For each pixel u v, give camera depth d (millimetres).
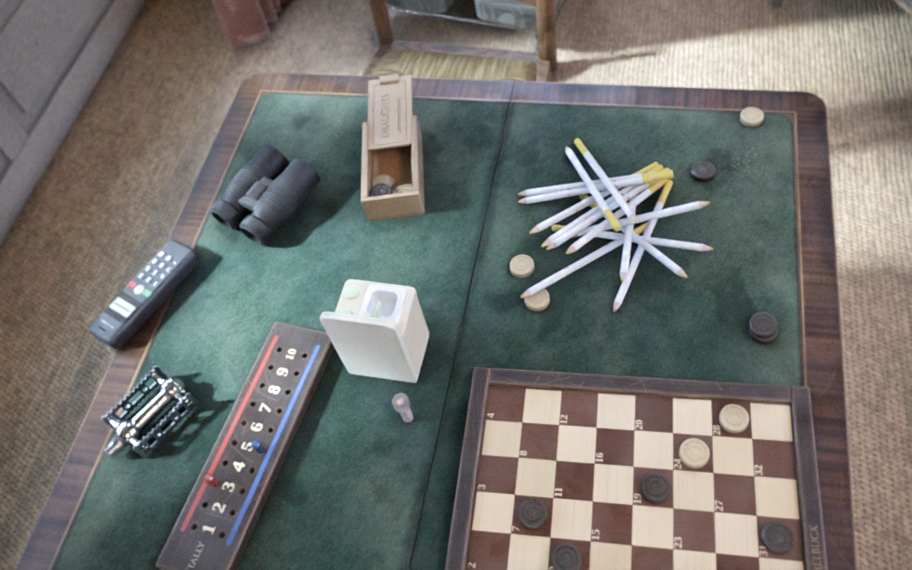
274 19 2449
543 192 1049
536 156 1095
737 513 797
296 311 1005
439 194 1080
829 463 823
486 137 1125
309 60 2360
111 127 2308
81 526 886
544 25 1541
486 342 948
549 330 947
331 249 1052
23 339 1937
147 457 921
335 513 858
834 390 865
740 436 839
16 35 2111
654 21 2271
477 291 988
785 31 2187
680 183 1040
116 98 2373
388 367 907
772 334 894
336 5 2484
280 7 2465
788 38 2171
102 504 897
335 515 857
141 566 853
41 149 2222
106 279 2006
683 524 797
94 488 909
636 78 2159
